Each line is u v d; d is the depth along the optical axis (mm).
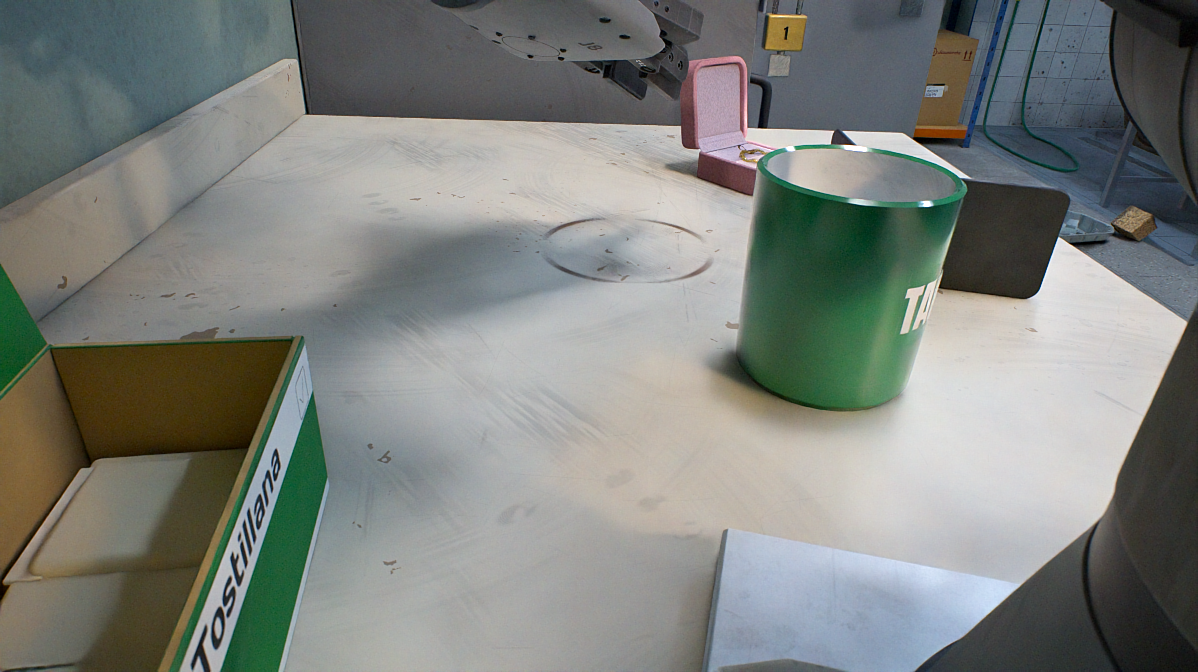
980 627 144
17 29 371
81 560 199
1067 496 283
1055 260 486
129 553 201
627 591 235
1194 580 90
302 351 237
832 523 266
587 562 245
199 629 148
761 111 860
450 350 358
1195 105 125
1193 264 2911
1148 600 98
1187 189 147
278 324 373
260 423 200
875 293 295
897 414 326
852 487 283
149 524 210
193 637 145
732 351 368
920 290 301
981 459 301
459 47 762
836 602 215
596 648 217
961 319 407
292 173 578
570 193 563
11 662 176
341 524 256
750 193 574
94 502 217
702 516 266
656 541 255
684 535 258
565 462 289
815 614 211
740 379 346
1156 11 146
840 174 350
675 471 287
